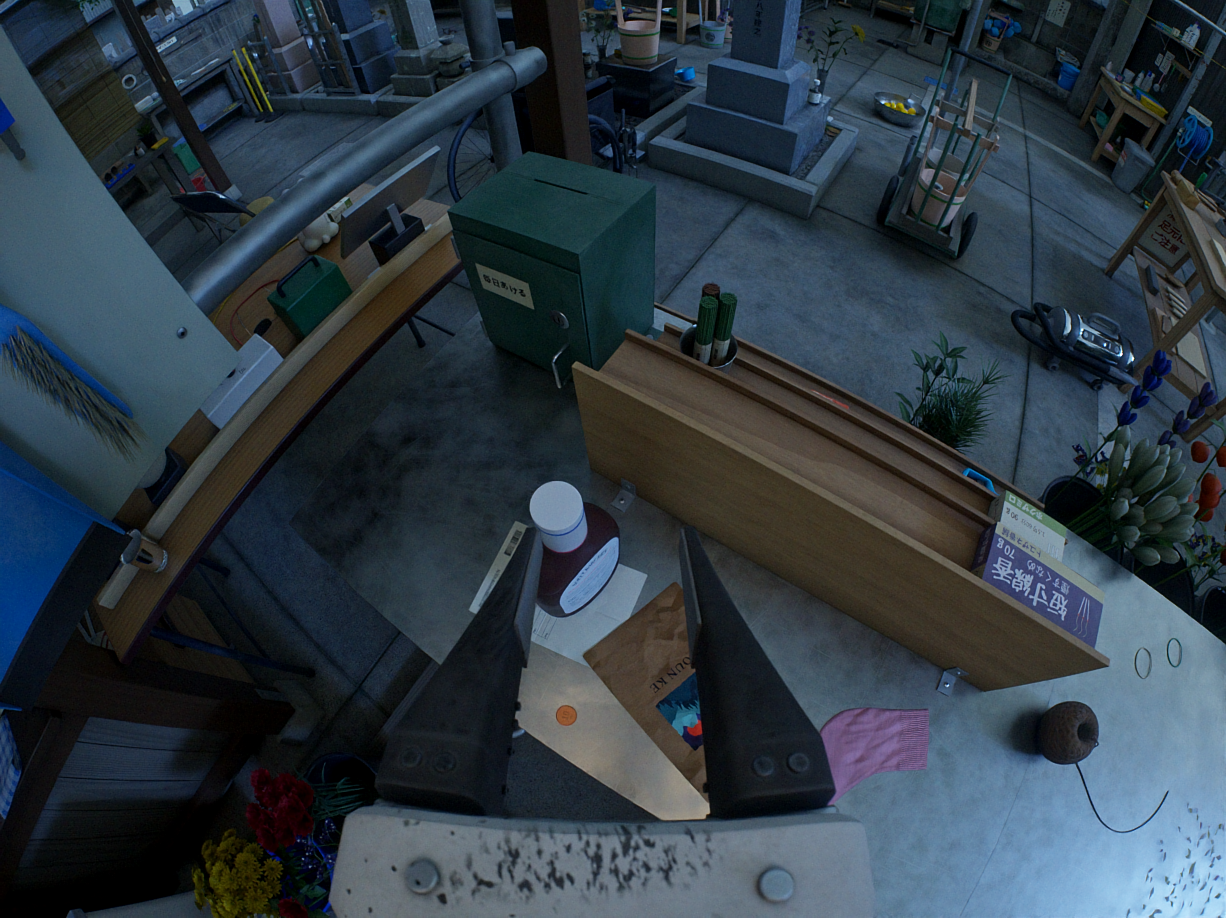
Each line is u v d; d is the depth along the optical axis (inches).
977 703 18.81
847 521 15.78
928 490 17.22
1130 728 16.35
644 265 25.19
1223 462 17.54
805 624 21.60
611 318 25.05
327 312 38.17
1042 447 60.78
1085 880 13.10
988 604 14.03
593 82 64.14
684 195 90.57
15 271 8.34
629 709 20.39
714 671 4.26
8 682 9.55
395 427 28.02
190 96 129.96
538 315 24.70
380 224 40.03
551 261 20.83
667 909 2.27
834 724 19.27
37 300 9.44
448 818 2.82
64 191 8.71
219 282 16.07
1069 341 60.93
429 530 24.91
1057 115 128.23
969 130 53.14
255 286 44.33
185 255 101.22
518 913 2.26
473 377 29.30
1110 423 61.76
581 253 19.66
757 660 4.28
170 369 15.37
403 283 41.56
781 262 80.13
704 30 131.44
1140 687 17.24
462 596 23.23
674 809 18.26
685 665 21.11
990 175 97.57
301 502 63.99
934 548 16.39
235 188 109.51
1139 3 80.01
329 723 50.08
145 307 13.33
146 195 131.92
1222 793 12.40
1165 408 62.30
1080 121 123.45
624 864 2.54
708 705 4.24
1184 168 83.03
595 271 21.32
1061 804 15.50
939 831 16.27
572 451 26.55
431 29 103.80
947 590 15.03
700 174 91.27
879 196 90.21
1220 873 9.81
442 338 76.04
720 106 81.19
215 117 139.43
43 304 9.69
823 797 3.21
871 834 16.76
